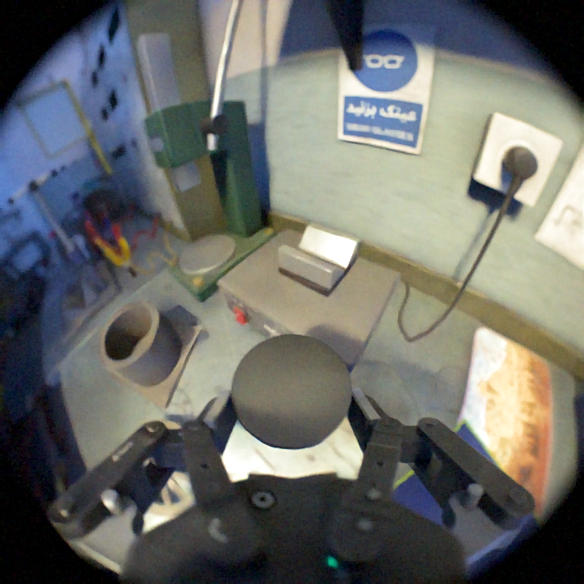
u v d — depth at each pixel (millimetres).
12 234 1225
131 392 240
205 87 313
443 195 240
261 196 478
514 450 139
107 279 441
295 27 168
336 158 308
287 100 274
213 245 410
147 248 544
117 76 224
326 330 227
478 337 271
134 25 125
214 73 290
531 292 208
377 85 186
